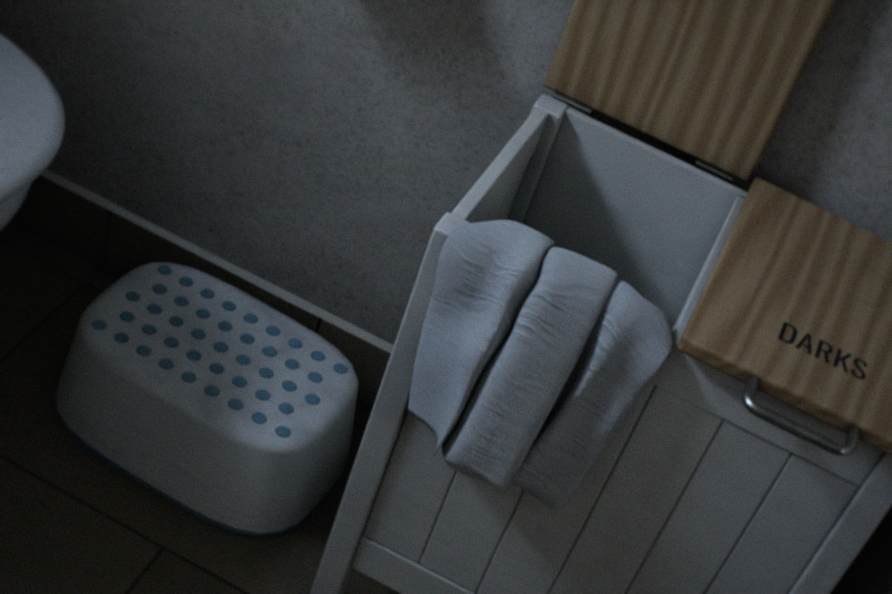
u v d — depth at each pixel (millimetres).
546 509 1321
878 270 1307
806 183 1405
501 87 1482
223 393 1535
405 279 1660
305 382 1583
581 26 1374
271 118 1615
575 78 1402
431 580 1427
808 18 1287
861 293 1270
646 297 1479
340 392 1587
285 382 1573
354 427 1741
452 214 1219
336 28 1521
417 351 1255
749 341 1167
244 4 1550
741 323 1183
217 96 1628
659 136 1398
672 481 1248
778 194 1360
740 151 1374
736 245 1271
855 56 1319
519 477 1245
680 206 1409
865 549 1424
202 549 1536
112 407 1550
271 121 1617
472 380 1190
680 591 1311
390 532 1417
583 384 1184
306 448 1523
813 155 1387
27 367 1664
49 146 1283
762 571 1262
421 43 1492
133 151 1719
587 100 1409
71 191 1780
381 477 1377
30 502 1517
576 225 1467
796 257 1284
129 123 1699
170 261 1775
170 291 1634
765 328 1187
